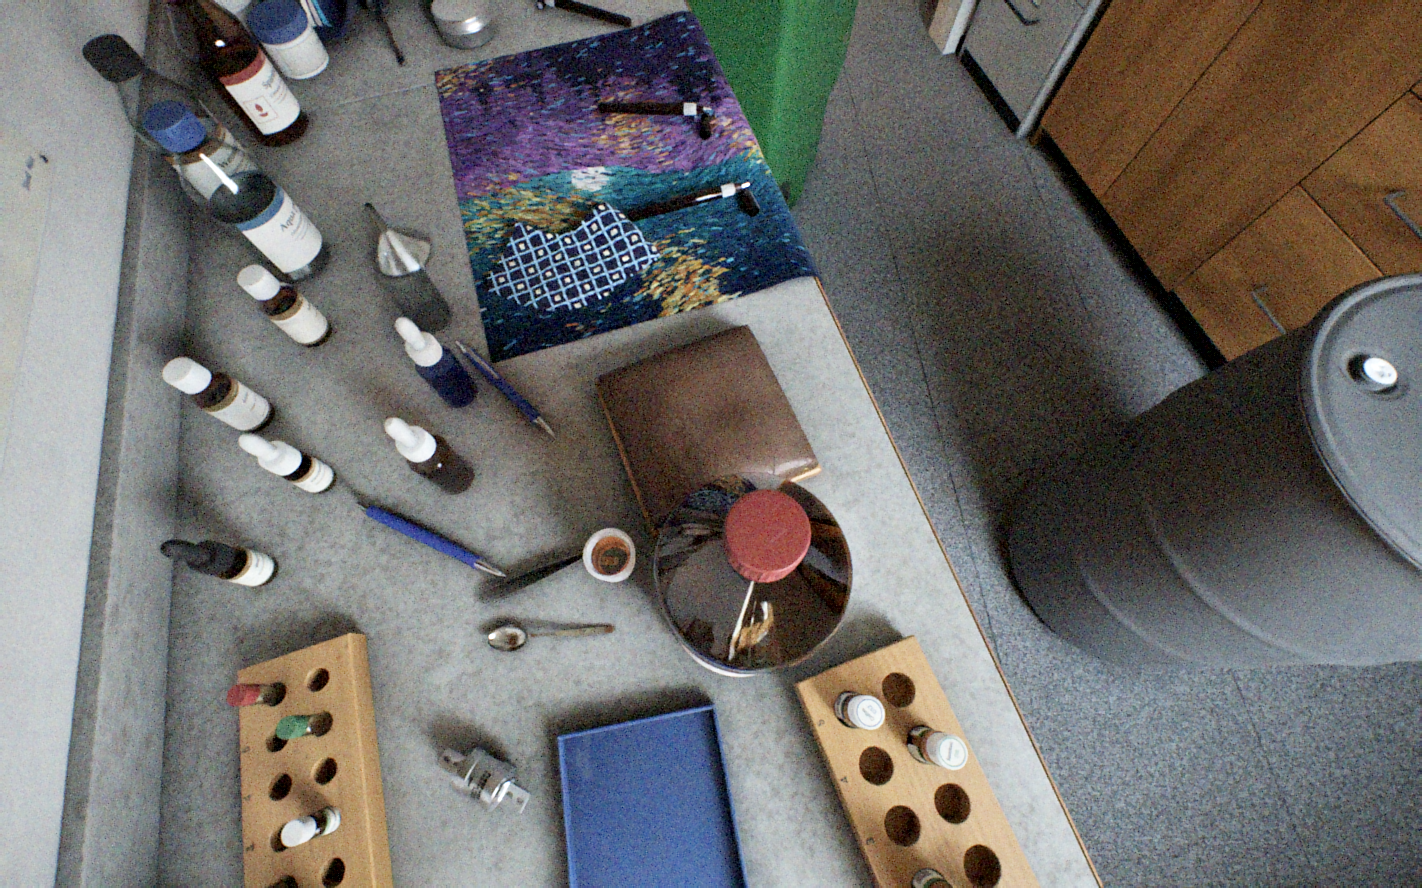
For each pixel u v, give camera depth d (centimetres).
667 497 42.6
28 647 35.1
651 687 40.7
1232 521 76.0
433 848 37.4
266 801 36.7
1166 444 87.1
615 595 43.2
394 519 44.3
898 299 160.7
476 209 57.8
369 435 48.7
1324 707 119.6
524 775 38.8
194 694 41.3
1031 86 170.4
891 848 34.9
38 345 41.0
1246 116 121.9
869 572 43.3
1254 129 121.2
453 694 40.9
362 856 35.5
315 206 58.7
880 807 35.7
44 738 34.6
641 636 42.0
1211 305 139.5
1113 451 101.0
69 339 43.5
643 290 53.5
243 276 45.3
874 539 44.3
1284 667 122.7
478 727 40.0
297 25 62.1
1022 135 181.6
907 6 208.5
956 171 178.0
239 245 57.0
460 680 41.2
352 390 50.4
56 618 37.1
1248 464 73.5
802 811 37.6
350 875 35.1
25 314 40.3
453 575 44.1
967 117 186.6
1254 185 124.0
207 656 42.3
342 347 52.2
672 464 43.1
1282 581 73.3
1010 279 162.2
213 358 52.1
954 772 36.3
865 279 163.5
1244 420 75.0
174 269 54.0
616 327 52.0
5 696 33.3
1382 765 115.5
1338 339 69.1
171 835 38.1
